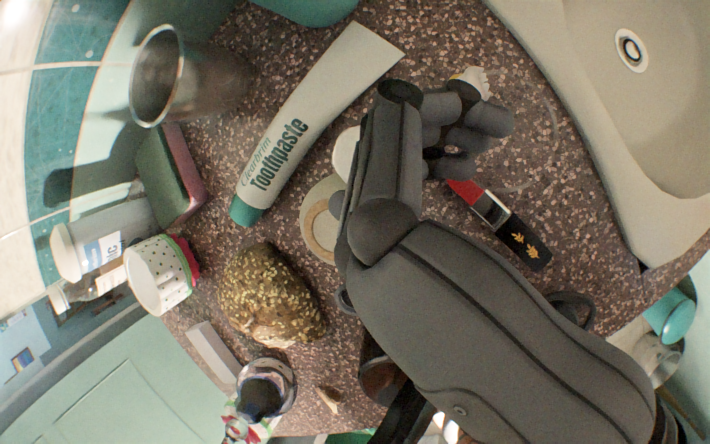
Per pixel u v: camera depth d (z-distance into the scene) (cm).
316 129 16.8
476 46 14.4
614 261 15.9
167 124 20.6
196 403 94.9
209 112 17.1
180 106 13.3
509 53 13.9
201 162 22.7
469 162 9.6
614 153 12.8
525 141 15.6
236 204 19.3
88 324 73.5
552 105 14.2
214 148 21.8
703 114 12.9
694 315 51.4
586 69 20.6
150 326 98.9
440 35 14.7
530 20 11.7
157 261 20.7
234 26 17.6
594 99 12.2
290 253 23.0
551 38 11.7
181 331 34.1
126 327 89.4
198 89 13.7
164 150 19.7
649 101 18.5
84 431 40.1
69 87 9.3
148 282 20.5
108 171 21.4
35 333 106.0
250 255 21.5
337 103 16.3
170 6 11.9
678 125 16.7
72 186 16.9
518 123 15.4
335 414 29.9
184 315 32.1
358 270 5.1
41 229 14.8
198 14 14.8
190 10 13.8
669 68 15.2
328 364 26.5
